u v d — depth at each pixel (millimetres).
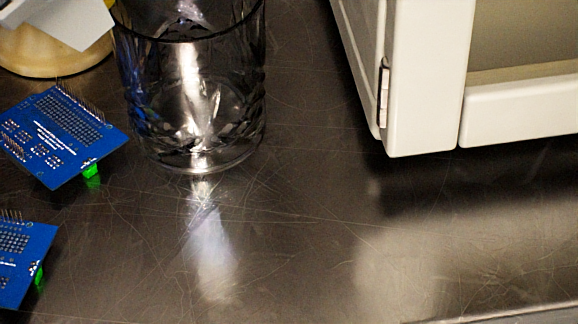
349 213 555
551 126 545
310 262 533
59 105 602
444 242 540
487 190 564
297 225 550
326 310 512
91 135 584
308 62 639
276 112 609
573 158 579
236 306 515
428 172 574
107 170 580
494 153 583
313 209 557
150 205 562
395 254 535
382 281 524
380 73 512
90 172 574
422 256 534
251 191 567
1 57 638
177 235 547
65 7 344
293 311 512
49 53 629
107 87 627
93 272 532
